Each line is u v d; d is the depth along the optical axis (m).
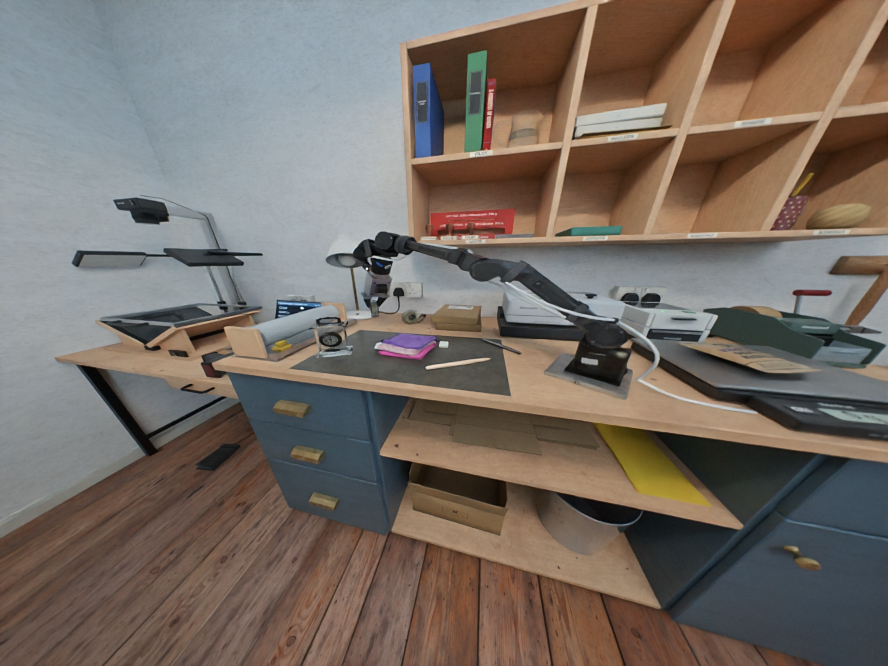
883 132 0.499
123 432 1.045
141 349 0.890
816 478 0.346
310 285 1.157
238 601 0.631
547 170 0.692
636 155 0.602
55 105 0.817
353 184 0.912
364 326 0.855
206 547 0.751
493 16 0.642
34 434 0.832
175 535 0.784
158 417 1.157
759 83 0.564
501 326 0.715
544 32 0.515
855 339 0.508
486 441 0.604
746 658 0.535
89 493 0.930
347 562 0.711
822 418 0.314
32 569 0.700
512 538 0.720
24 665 0.533
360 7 0.699
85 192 0.893
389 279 0.646
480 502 0.640
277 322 0.631
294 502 0.792
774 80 0.533
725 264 0.741
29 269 0.797
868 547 0.360
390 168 0.858
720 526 0.459
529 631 0.576
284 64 0.804
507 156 0.602
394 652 0.547
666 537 0.578
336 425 0.558
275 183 0.985
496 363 0.538
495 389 0.429
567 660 0.534
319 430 0.584
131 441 1.072
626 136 0.524
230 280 1.116
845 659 0.471
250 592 0.648
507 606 0.618
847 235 0.512
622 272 0.817
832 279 0.696
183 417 1.223
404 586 0.658
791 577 0.419
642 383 0.449
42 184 0.806
